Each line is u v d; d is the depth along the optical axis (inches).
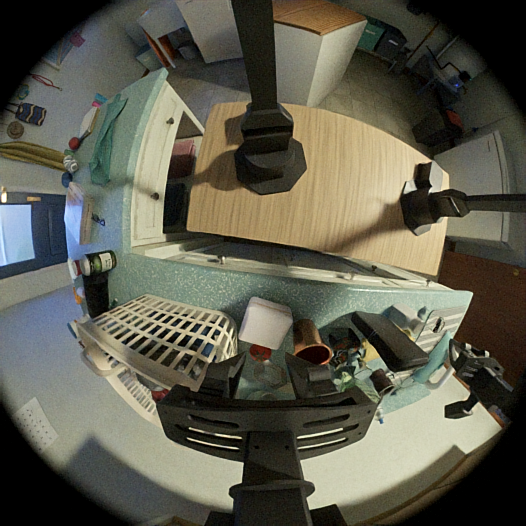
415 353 5.39
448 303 10.28
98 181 11.15
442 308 10.54
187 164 26.14
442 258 39.31
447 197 7.11
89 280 12.21
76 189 10.04
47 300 16.80
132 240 14.87
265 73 3.78
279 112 6.37
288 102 31.37
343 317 11.91
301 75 19.07
